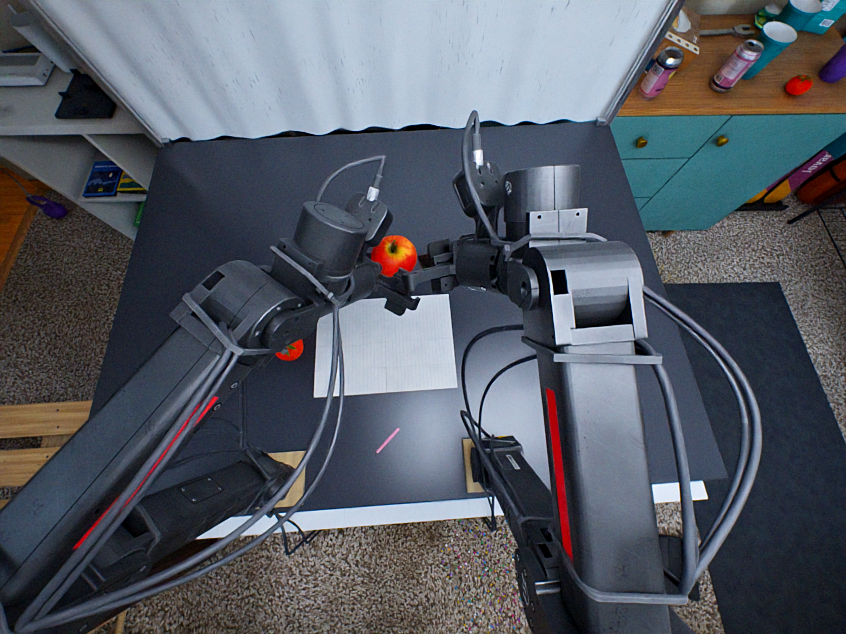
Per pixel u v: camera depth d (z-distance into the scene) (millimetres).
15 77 1133
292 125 914
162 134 893
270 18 667
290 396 685
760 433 244
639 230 822
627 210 842
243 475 467
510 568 1332
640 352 226
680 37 1015
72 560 192
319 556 1344
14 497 218
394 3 660
